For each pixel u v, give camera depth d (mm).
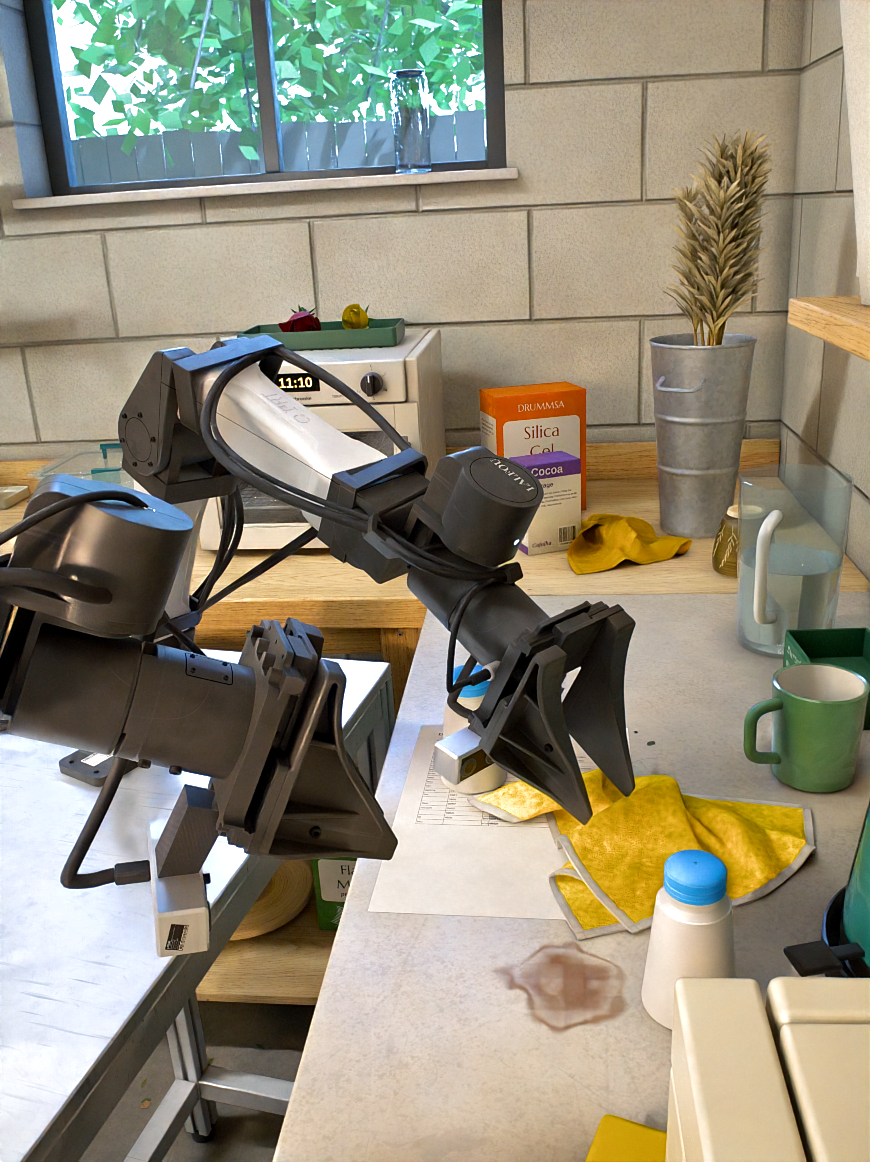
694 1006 322
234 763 479
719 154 1348
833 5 1468
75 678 446
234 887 855
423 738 1013
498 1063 620
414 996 678
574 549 1518
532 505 651
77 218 1865
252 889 895
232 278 1877
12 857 892
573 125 1731
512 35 1690
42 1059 668
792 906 743
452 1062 622
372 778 1273
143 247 1873
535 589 1393
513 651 639
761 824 840
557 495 1512
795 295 1742
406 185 1791
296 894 1923
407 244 1826
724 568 1398
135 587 437
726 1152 270
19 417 2012
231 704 475
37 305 1930
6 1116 625
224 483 908
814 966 627
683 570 1436
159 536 434
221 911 839
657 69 1687
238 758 478
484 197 1786
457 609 685
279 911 1877
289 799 500
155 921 472
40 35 1860
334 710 477
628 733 1002
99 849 898
